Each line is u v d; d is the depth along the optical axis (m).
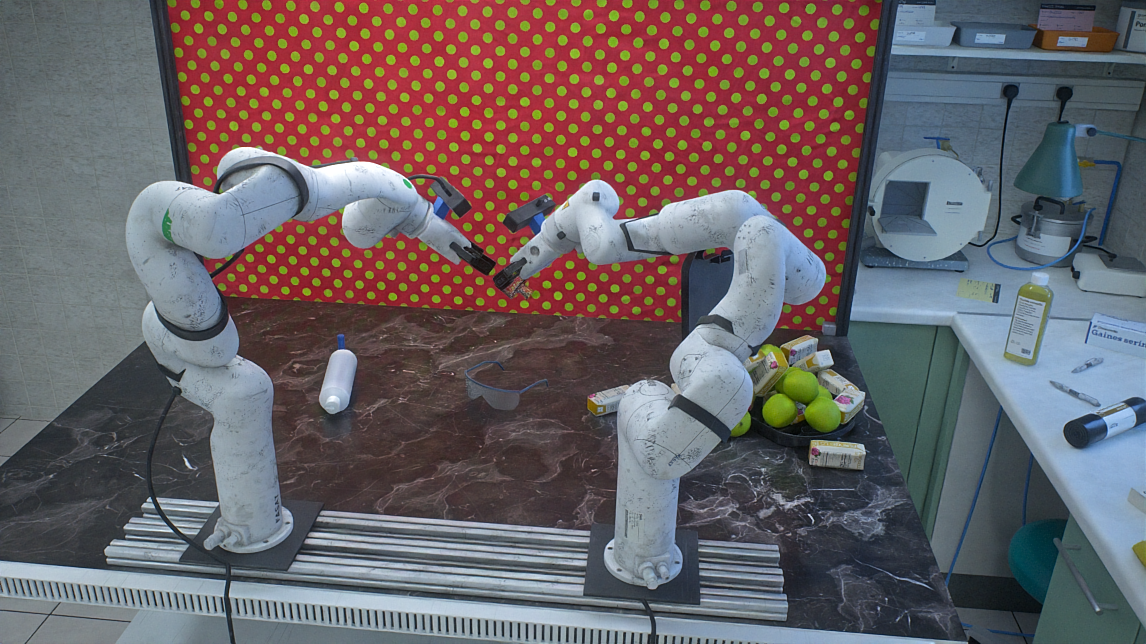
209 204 1.254
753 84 2.214
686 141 2.283
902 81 2.771
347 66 2.291
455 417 2.012
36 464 1.820
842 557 1.612
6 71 3.076
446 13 2.218
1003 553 2.661
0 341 3.499
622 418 1.413
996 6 2.717
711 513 1.719
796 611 1.489
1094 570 1.677
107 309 3.399
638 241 1.674
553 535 1.604
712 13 2.160
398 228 1.696
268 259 2.519
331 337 2.354
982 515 2.618
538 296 2.486
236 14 2.266
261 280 2.546
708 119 2.257
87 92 3.079
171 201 1.283
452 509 1.716
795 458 1.891
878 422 2.026
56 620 2.633
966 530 2.618
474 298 2.506
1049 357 2.217
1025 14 2.718
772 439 1.942
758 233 1.346
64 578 1.529
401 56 2.268
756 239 1.344
